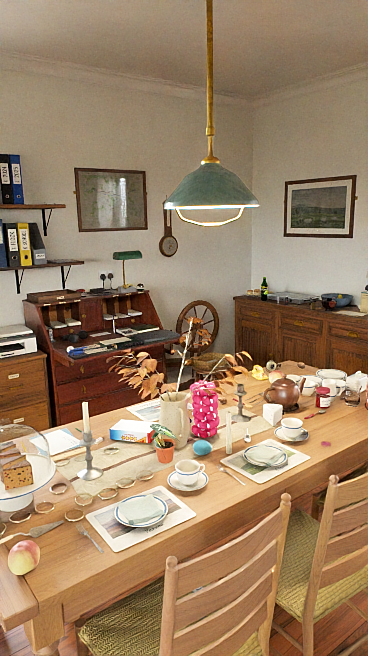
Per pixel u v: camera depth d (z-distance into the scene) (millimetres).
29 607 1153
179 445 1921
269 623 1355
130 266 4327
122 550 1338
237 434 2035
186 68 3784
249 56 3533
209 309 4663
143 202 4283
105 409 3799
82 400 3660
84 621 1475
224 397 2369
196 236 4722
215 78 4074
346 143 4091
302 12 2786
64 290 3926
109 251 4173
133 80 3959
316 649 1867
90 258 4076
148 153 4237
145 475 1727
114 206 4117
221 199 1691
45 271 3857
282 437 1977
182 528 1430
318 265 4527
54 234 3849
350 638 1912
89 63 3611
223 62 3657
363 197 4042
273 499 1753
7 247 3404
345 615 2022
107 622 1477
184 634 1108
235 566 1111
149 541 1376
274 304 4379
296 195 4595
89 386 3674
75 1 2582
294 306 4240
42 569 1275
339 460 1981
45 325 3841
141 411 2293
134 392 3940
